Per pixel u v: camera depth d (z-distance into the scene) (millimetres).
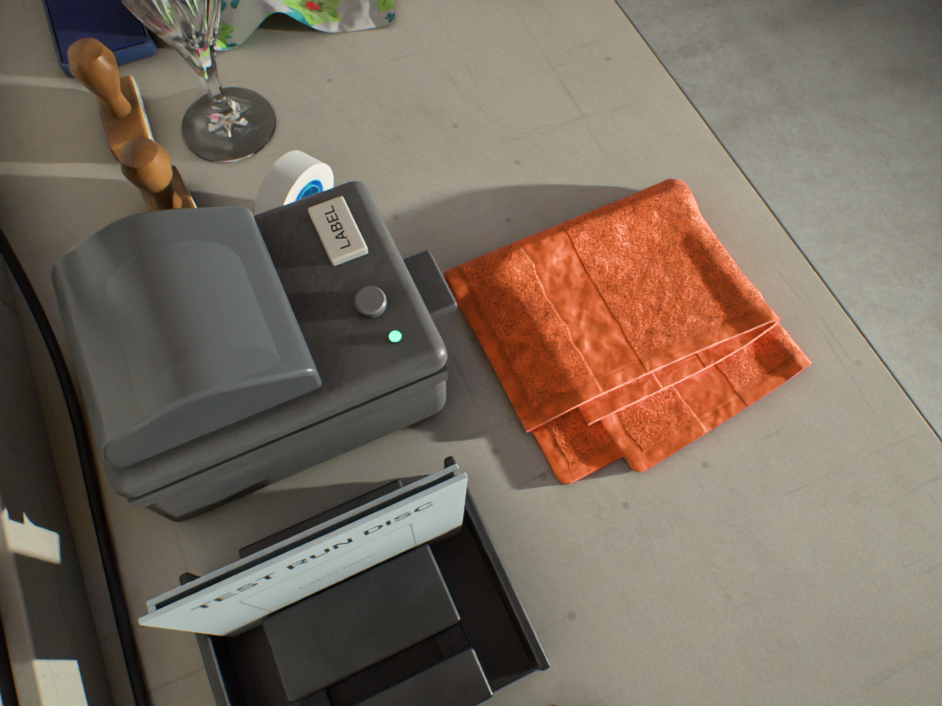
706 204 500
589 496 419
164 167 428
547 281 456
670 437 426
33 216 488
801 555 408
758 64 1743
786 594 400
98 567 400
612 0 575
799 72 1735
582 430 431
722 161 515
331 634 353
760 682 382
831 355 457
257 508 414
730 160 515
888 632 393
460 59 549
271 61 545
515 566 403
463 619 386
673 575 403
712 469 427
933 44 1778
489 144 518
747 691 380
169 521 410
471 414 438
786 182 1608
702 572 404
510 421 436
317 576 327
